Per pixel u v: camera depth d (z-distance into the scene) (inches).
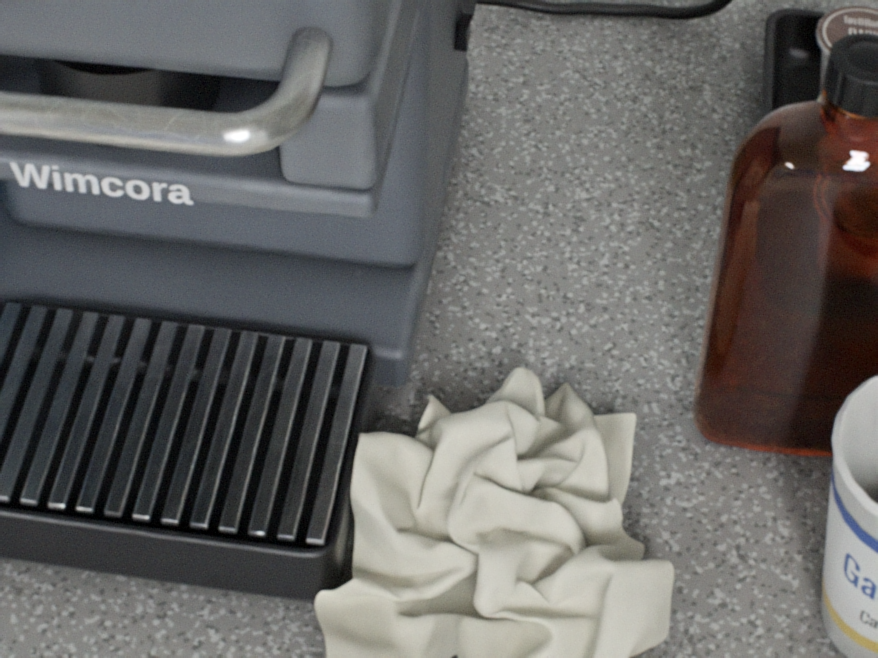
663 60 43.28
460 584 34.18
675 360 37.64
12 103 25.58
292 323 36.45
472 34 43.70
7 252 37.48
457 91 39.60
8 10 26.77
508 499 33.52
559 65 43.08
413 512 34.79
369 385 35.02
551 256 39.34
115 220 37.13
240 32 26.53
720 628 33.71
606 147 41.42
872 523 30.26
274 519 34.55
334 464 33.70
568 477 34.88
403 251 36.73
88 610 33.68
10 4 26.69
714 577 34.40
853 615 32.35
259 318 36.51
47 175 29.17
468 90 42.48
